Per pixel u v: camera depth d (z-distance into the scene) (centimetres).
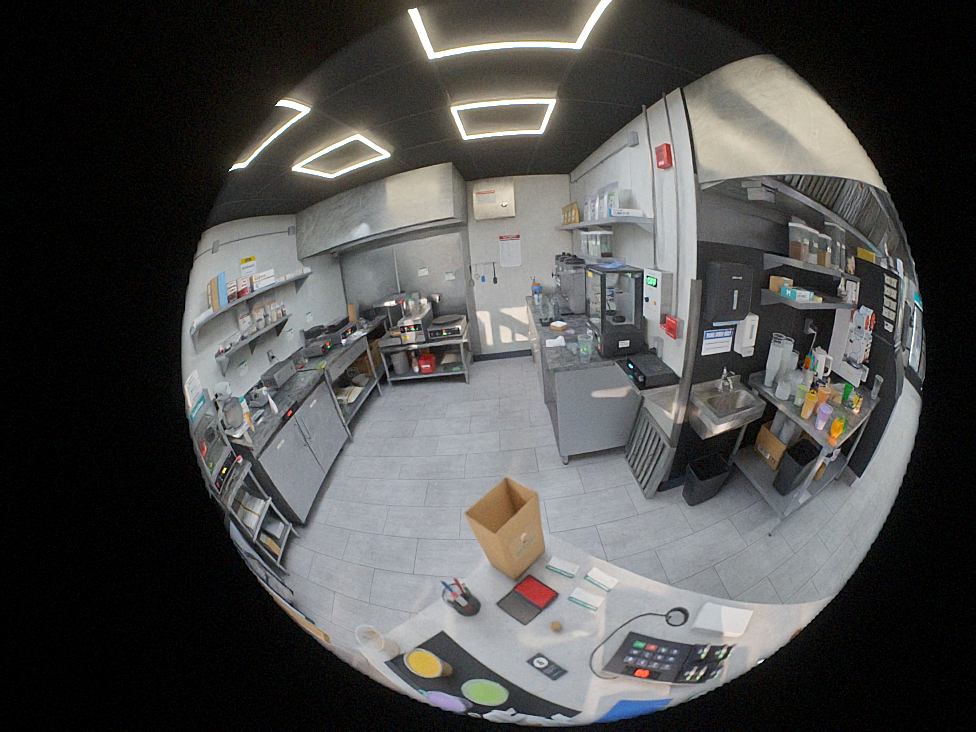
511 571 60.2
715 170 94.4
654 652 35.0
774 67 25.4
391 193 224.8
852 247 138.7
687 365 147.7
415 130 131.0
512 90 103.6
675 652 33.0
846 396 111.1
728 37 25.5
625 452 231.0
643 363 167.1
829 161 35.0
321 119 64.1
